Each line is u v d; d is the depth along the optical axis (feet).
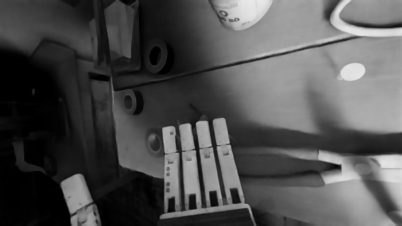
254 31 0.556
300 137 0.504
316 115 0.475
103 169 2.089
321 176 0.450
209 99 0.688
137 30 0.870
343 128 0.442
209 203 0.367
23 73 2.216
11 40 1.510
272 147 0.521
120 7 0.759
